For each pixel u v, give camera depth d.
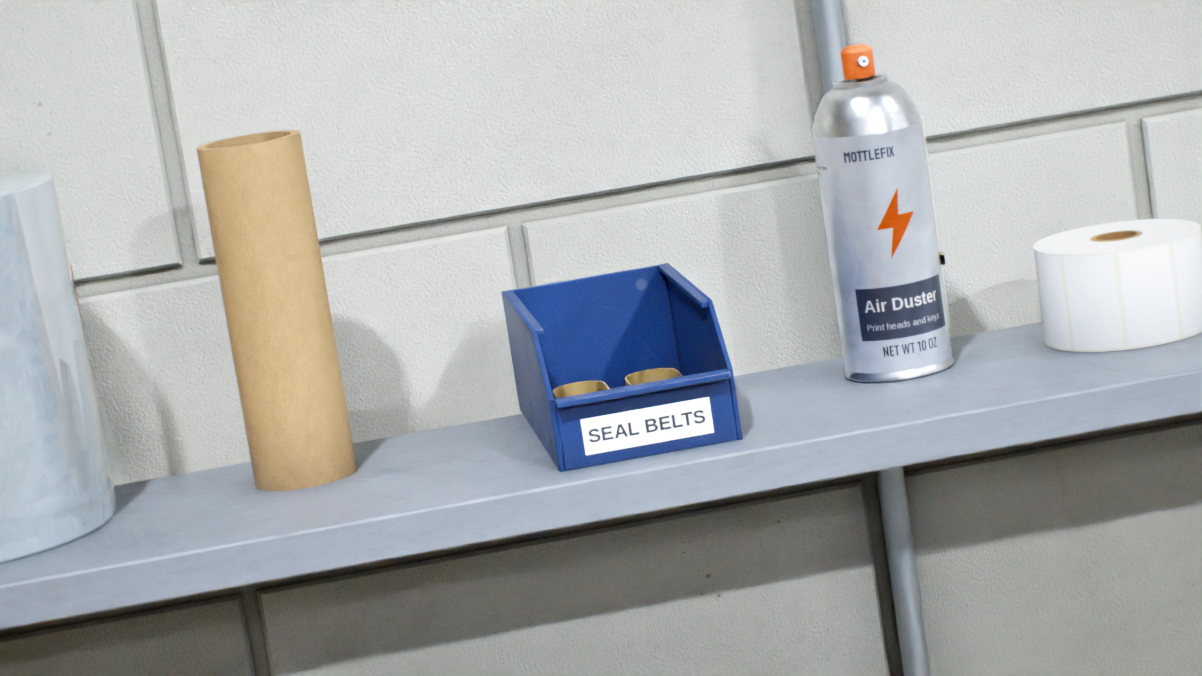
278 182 1.808
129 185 1.963
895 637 2.091
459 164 1.992
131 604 1.726
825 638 2.078
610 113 2.001
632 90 2.000
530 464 1.811
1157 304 1.869
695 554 2.056
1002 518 2.083
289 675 2.029
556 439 1.777
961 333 2.058
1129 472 2.091
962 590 2.087
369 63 1.973
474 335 2.010
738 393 1.917
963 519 2.079
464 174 1.993
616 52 1.995
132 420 1.986
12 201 1.757
